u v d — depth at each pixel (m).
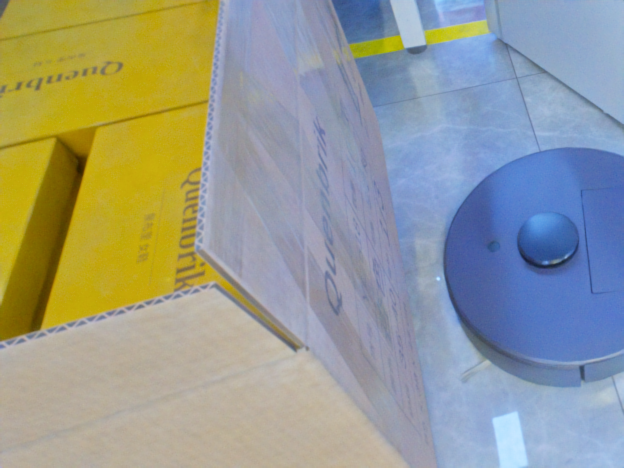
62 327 0.261
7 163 0.497
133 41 0.608
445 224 0.936
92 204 0.467
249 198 0.342
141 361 0.301
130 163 0.496
